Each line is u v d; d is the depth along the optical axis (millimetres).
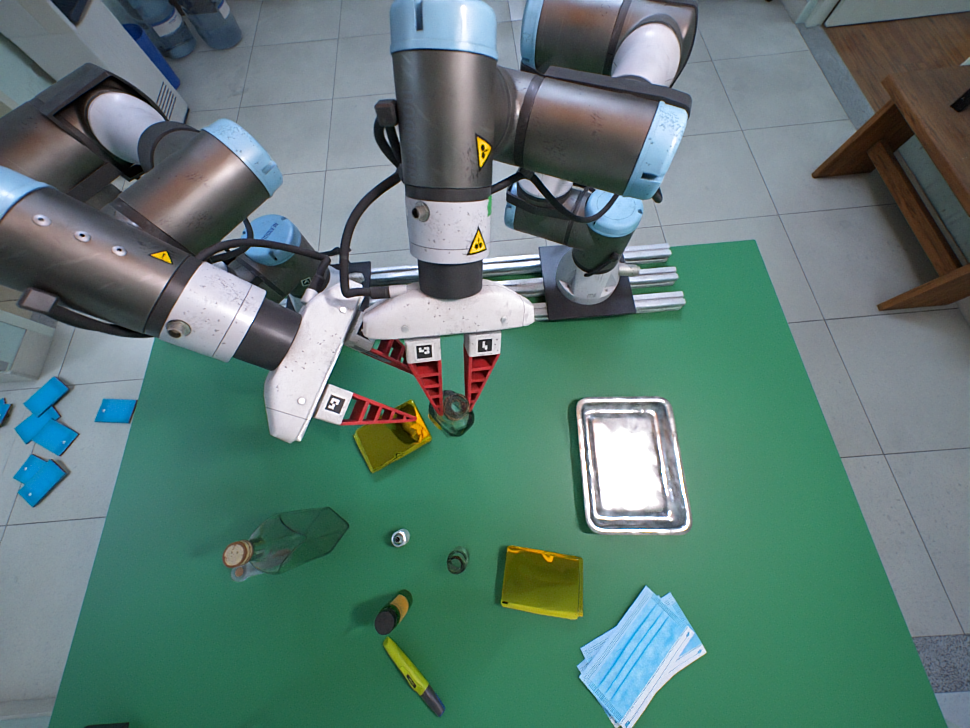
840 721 519
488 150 224
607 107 244
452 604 587
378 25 2422
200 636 588
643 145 242
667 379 697
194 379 741
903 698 525
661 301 719
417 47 185
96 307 209
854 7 2120
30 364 1628
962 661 1172
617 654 547
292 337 269
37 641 1306
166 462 686
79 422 1576
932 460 1374
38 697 1250
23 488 1475
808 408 667
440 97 196
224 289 240
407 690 552
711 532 606
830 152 1891
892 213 1749
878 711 521
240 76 2307
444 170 216
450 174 218
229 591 608
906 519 1312
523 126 261
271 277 562
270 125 2147
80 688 573
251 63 2346
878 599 565
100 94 337
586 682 538
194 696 562
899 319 1568
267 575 614
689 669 546
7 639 1312
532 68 410
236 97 2242
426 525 628
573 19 357
